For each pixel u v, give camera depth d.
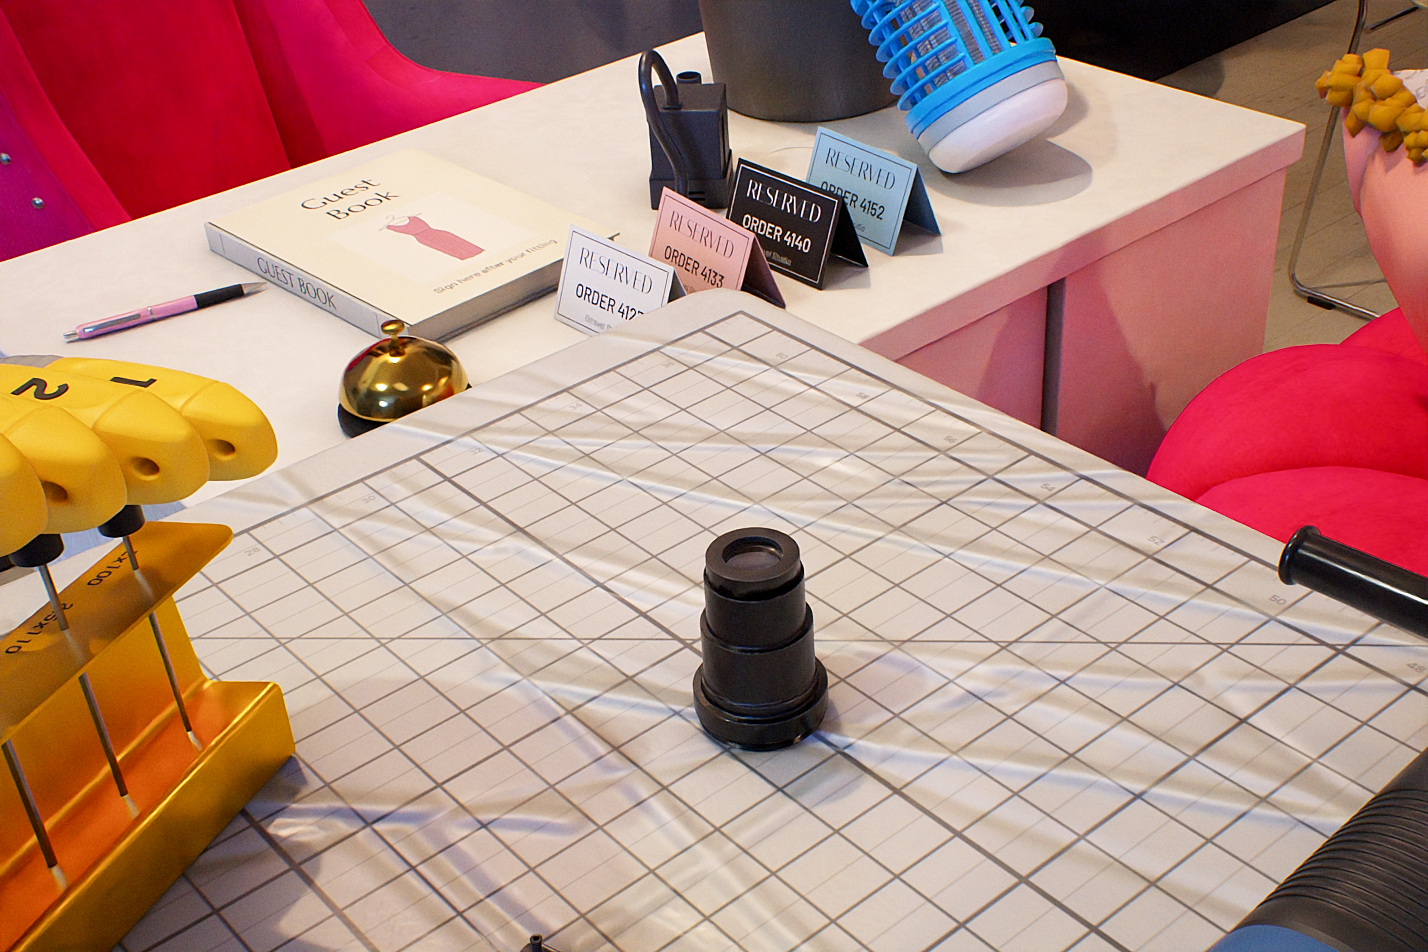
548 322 1.248
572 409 0.768
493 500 0.712
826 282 1.274
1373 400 1.239
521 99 1.608
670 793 0.564
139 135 1.860
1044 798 0.552
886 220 1.303
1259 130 1.444
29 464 0.390
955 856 0.534
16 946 0.488
